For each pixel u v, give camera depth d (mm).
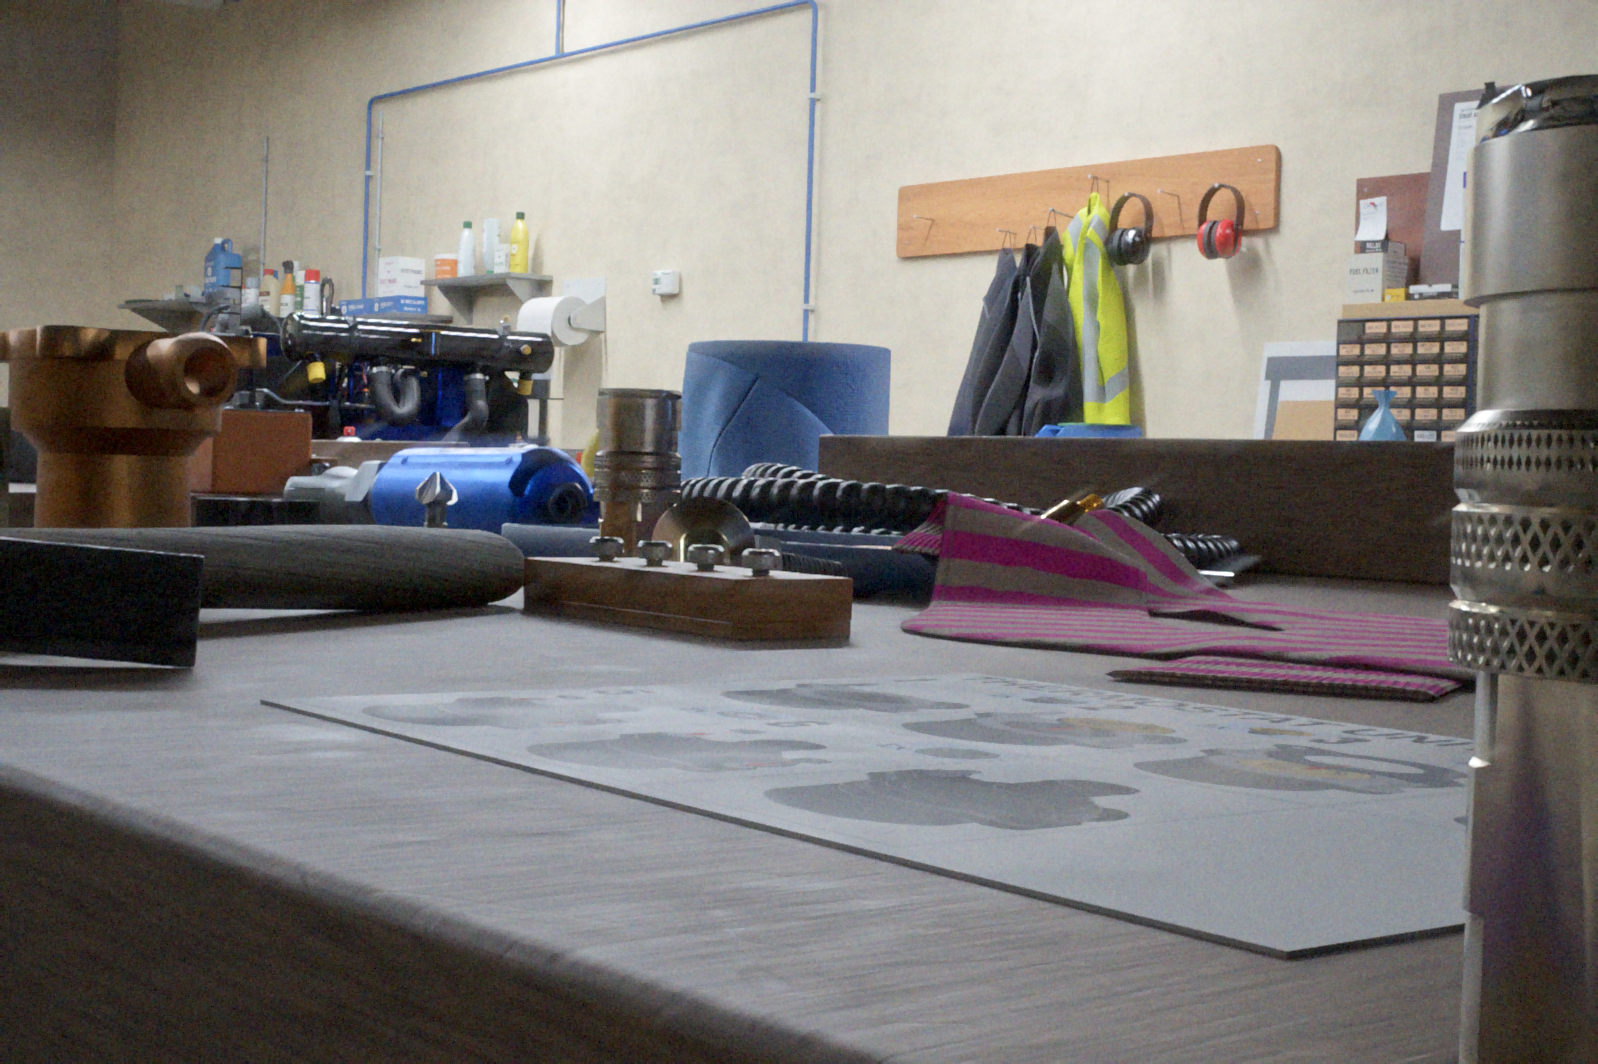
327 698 359
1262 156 5609
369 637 492
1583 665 137
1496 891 145
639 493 741
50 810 260
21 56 10910
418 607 588
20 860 267
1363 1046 156
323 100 9499
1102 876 218
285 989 214
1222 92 5733
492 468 906
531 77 8244
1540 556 139
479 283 8346
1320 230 5492
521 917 193
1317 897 210
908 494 831
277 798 256
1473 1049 146
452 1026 190
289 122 9740
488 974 185
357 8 9277
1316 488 984
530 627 538
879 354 2834
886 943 187
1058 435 5459
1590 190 137
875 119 6768
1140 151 5948
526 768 286
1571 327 139
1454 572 149
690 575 533
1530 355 142
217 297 5205
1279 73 5591
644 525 744
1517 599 141
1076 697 398
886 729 339
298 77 9680
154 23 10868
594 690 385
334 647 463
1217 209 5721
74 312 11133
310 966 210
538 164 8202
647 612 549
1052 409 5897
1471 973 147
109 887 246
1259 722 364
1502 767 144
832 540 878
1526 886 143
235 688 375
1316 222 5502
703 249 7426
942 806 262
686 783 274
